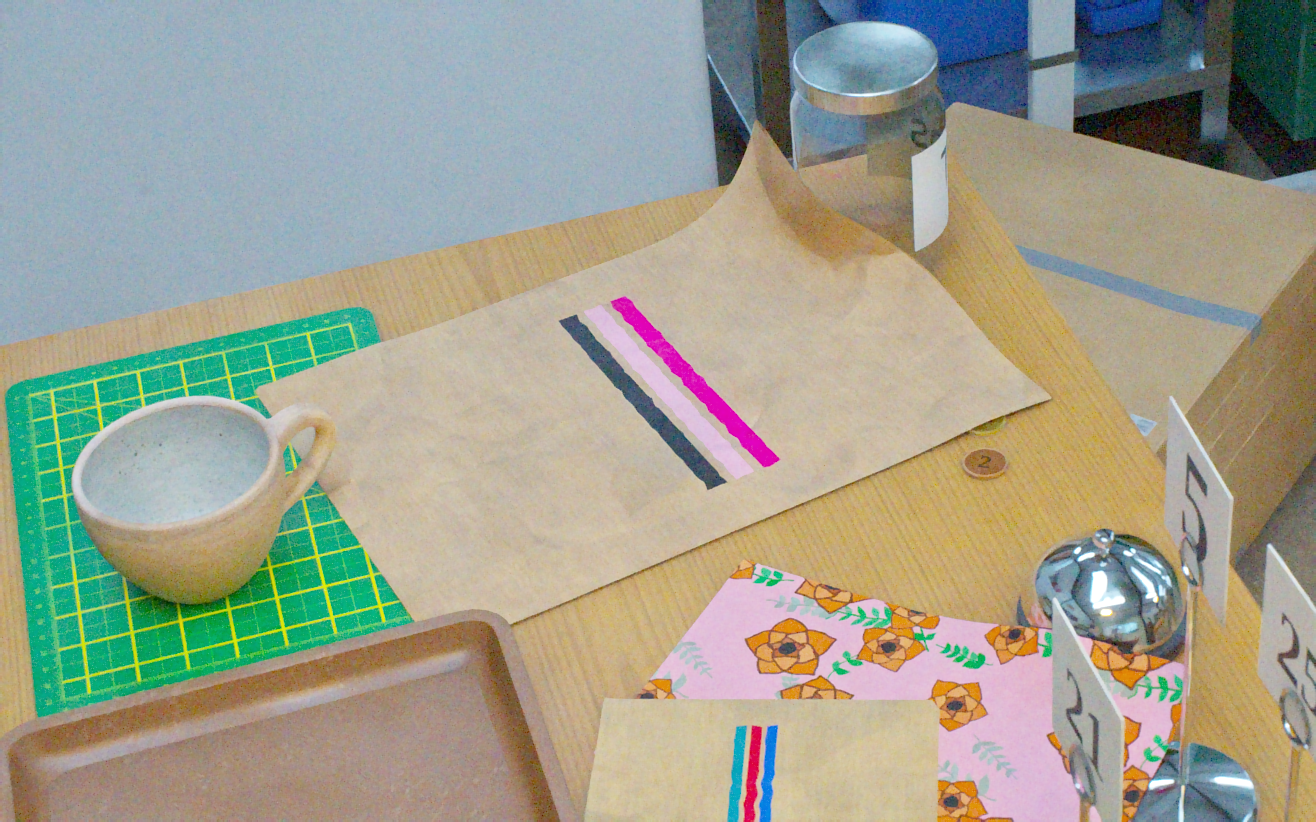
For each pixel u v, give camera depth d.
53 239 2.738
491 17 2.719
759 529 1.367
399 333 1.533
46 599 1.367
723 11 3.253
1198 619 1.285
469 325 1.530
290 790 1.240
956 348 1.471
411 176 2.808
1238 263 2.567
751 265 1.552
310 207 2.797
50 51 2.611
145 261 2.783
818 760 1.229
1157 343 2.476
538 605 1.331
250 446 1.369
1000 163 2.739
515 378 1.486
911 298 1.496
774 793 1.214
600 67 2.789
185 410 1.368
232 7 2.635
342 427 1.459
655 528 1.372
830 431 1.424
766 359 1.480
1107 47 3.107
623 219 1.607
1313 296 2.617
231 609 1.348
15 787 1.237
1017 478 1.381
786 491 1.386
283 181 2.770
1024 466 1.389
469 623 1.299
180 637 1.335
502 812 1.217
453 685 1.288
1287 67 3.060
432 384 1.487
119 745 1.271
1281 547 2.685
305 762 1.254
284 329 1.541
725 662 1.288
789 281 1.536
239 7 2.637
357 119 2.749
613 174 2.875
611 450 1.427
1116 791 0.971
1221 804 1.177
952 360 1.464
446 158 2.806
